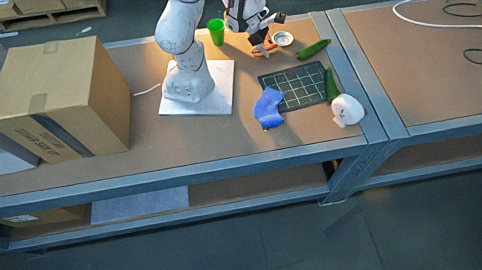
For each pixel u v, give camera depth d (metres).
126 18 2.840
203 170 1.015
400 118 1.098
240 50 1.313
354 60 1.255
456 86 1.159
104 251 1.724
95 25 2.803
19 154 0.962
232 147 1.057
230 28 1.049
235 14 0.980
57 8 2.716
